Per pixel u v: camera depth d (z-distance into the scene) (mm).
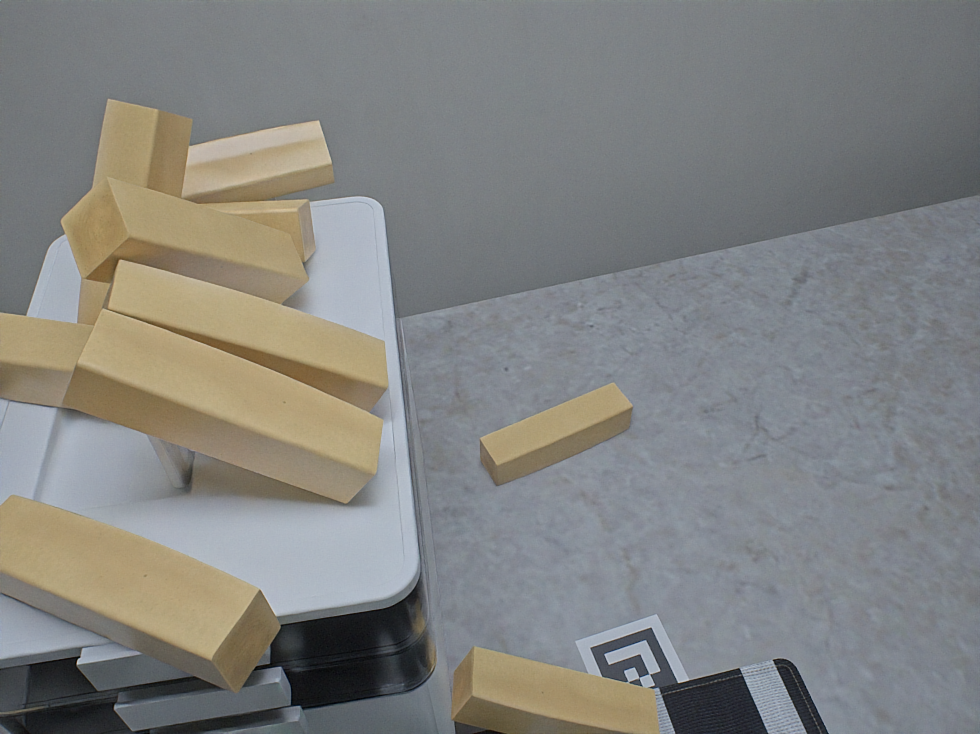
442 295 916
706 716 547
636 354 767
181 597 315
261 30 676
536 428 674
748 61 818
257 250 430
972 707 547
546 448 666
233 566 362
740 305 805
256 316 377
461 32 721
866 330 777
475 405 733
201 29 663
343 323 462
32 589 328
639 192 892
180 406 331
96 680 342
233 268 412
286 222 467
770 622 591
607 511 656
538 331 791
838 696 555
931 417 707
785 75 840
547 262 924
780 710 547
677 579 615
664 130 846
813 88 860
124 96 682
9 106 664
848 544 630
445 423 721
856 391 728
